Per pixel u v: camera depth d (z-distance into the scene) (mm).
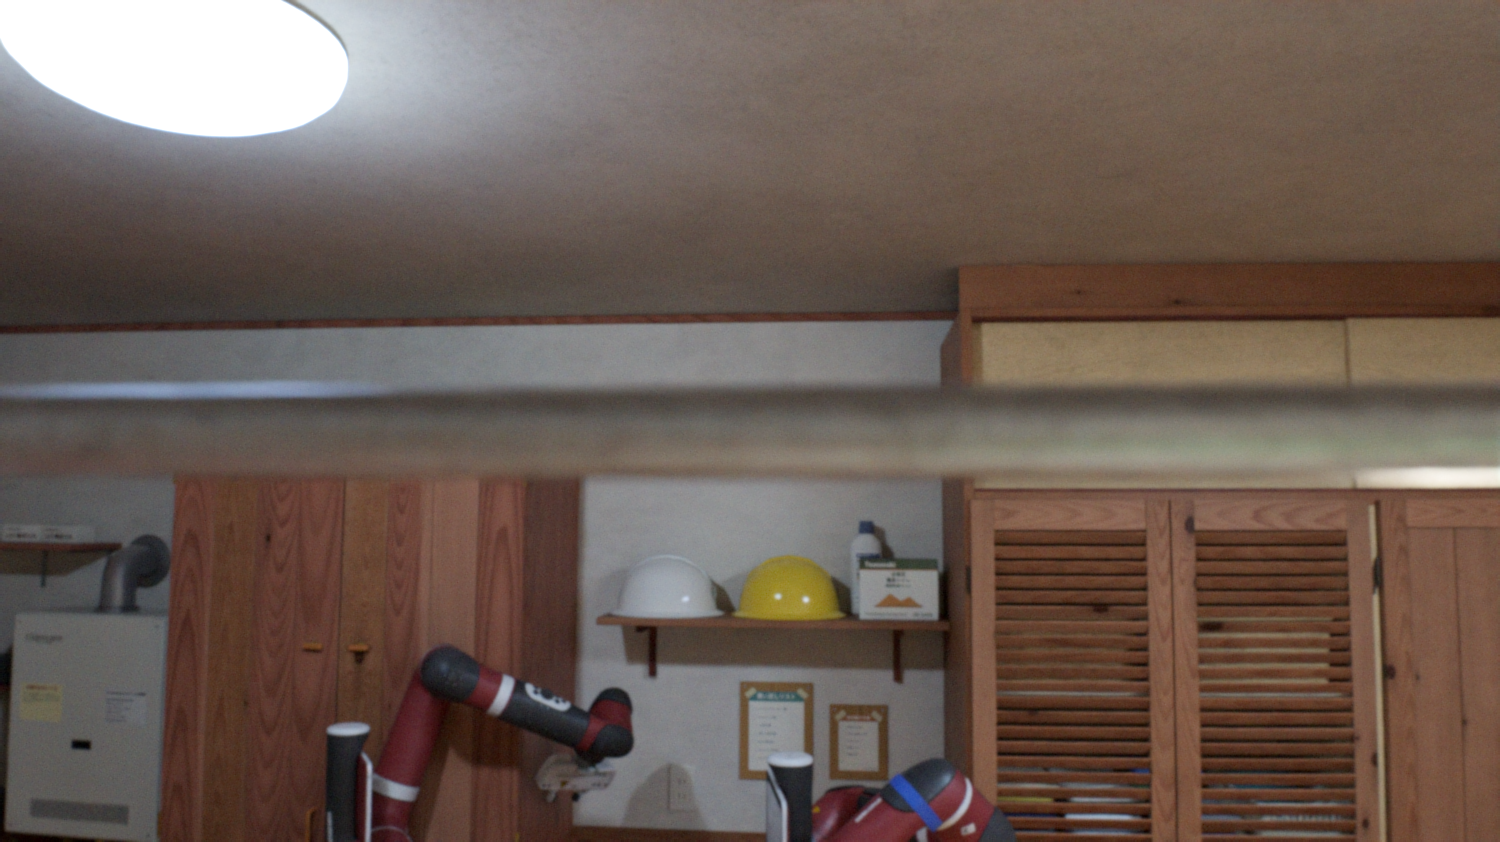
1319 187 1742
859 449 165
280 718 2395
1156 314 2260
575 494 2845
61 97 1384
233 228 2041
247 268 2374
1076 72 1311
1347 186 1733
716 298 2689
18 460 181
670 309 2833
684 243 2154
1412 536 2143
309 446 174
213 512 2465
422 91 1383
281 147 1591
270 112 1240
